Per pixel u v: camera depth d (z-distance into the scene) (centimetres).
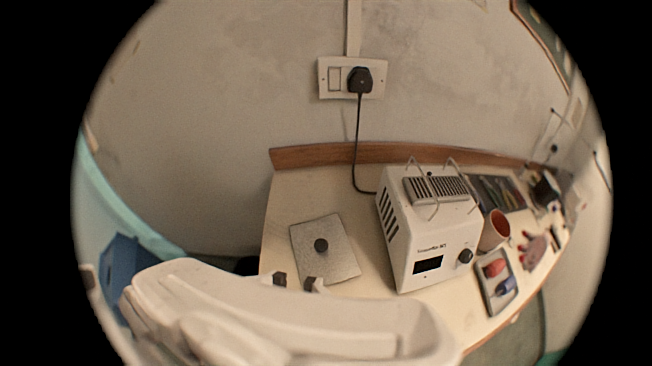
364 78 24.6
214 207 57.3
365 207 37.9
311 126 37.5
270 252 30.7
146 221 58.6
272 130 36.6
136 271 32.5
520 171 48.0
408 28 19.1
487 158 47.5
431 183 25.4
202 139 33.4
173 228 67.9
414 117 37.3
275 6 13.8
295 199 38.9
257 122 34.1
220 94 25.9
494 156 46.7
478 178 45.5
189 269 8.1
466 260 22.3
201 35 12.8
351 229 34.5
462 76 26.4
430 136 42.3
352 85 25.6
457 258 24.0
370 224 35.2
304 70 26.4
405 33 20.2
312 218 35.9
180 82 19.0
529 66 14.6
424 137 42.5
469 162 49.0
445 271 24.4
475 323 20.2
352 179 42.6
